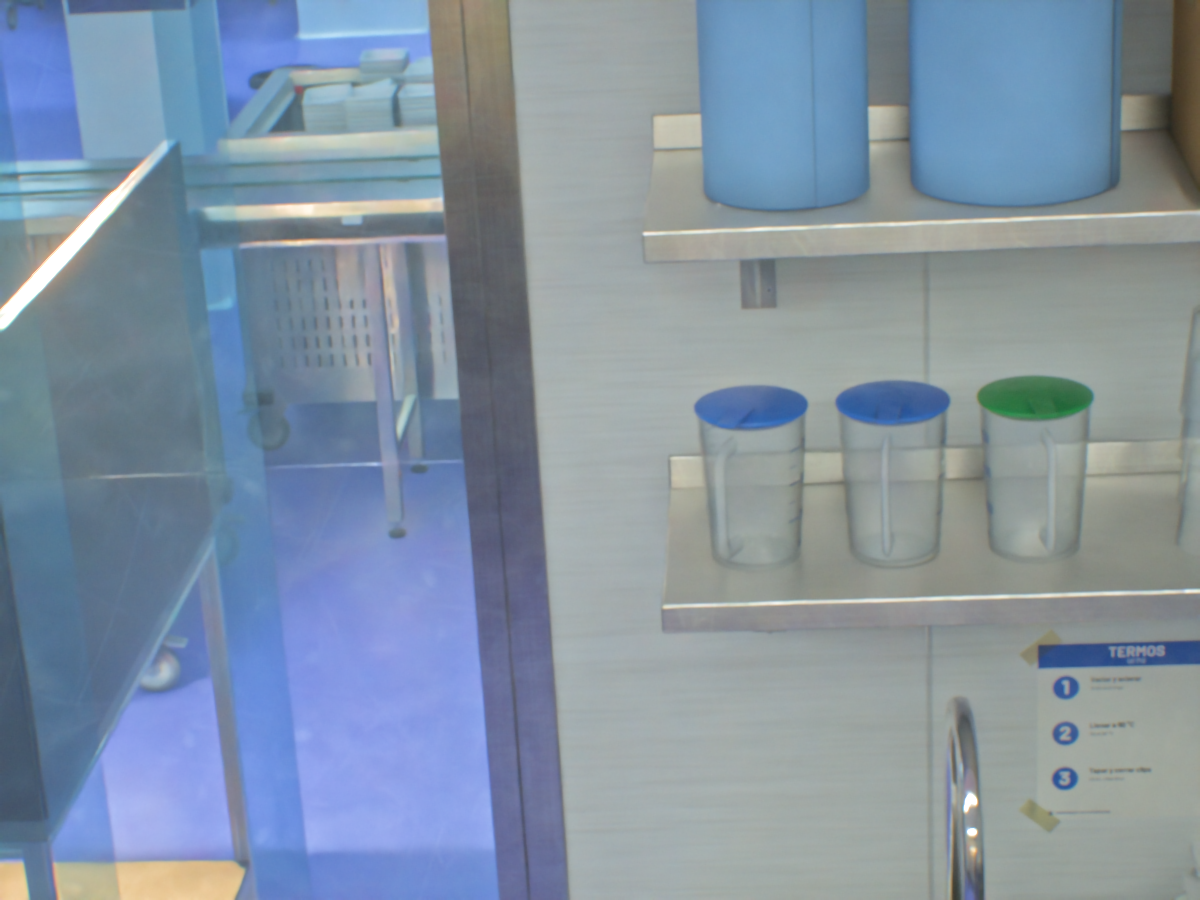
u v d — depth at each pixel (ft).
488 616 8.667
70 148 34.783
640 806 8.947
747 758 8.855
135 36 26.350
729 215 7.276
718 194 7.377
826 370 8.321
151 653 12.558
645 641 8.713
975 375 8.299
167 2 26.202
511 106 8.034
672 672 8.750
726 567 7.818
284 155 21.393
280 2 44.345
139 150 26.793
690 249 7.173
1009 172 7.143
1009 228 7.100
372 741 17.498
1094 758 8.776
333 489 22.061
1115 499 8.156
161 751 17.536
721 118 7.273
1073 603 7.503
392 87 22.480
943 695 8.725
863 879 9.004
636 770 8.896
